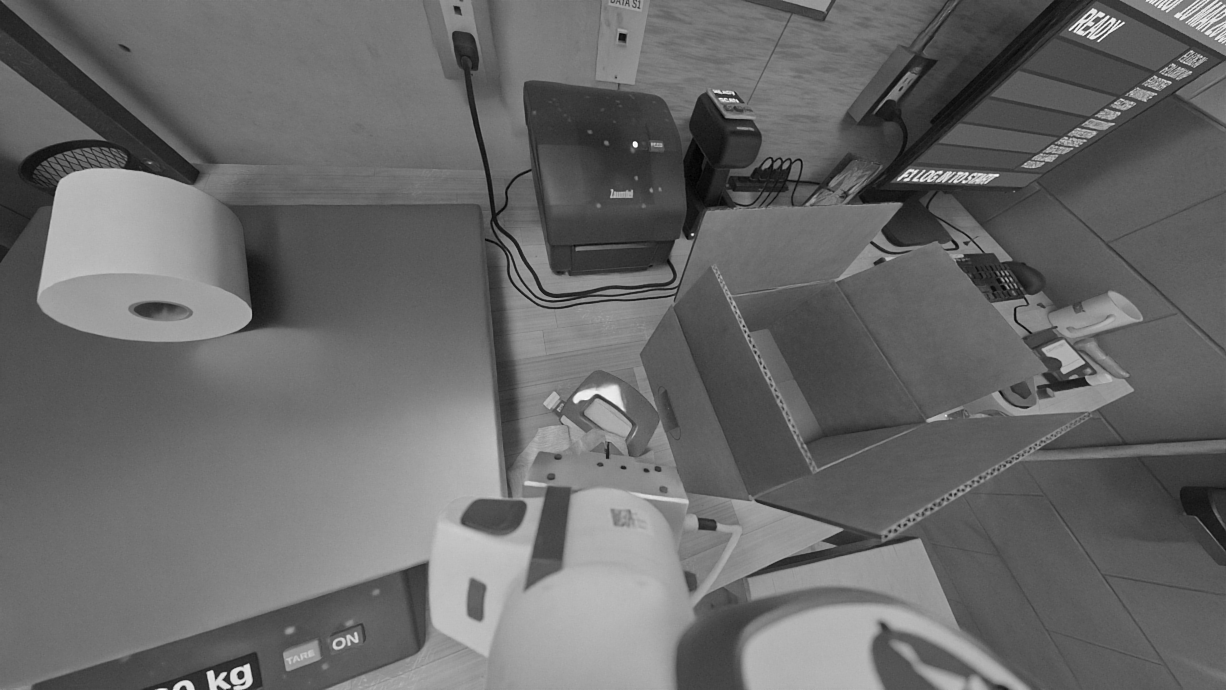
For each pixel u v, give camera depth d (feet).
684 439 1.081
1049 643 2.812
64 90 0.951
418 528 0.739
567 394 1.247
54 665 0.533
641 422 1.063
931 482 0.571
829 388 1.331
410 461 0.796
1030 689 0.220
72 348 0.739
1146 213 2.072
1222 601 2.004
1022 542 2.893
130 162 0.935
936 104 2.188
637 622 0.312
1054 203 2.433
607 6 1.269
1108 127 1.917
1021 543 2.900
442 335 0.963
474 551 0.416
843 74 1.810
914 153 1.703
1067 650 2.709
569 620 0.308
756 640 0.248
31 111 1.115
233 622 0.613
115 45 1.034
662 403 1.222
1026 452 0.599
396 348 0.914
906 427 1.018
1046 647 2.834
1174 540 2.143
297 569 0.661
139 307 0.688
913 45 1.716
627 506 0.476
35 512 0.608
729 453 0.815
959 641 0.250
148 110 1.199
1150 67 1.532
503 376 1.222
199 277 0.690
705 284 0.719
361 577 0.678
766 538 1.170
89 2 0.944
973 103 1.464
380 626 0.759
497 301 1.363
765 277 1.029
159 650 0.636
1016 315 2.232
